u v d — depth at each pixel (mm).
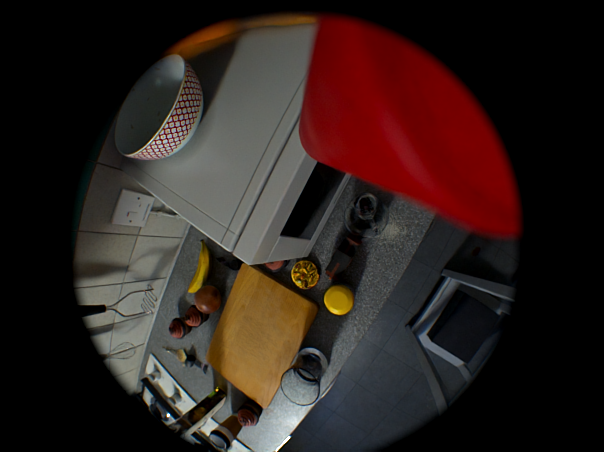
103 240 408
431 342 1012
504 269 1010
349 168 51
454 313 902
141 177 311
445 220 1148
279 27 236
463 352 869
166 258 604
